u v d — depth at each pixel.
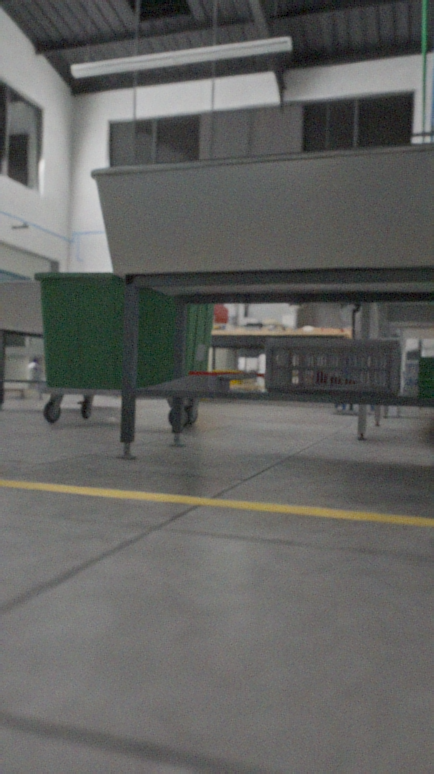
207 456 2.137
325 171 1.755
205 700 0.502
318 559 0.918
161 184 1.902
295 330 7.914
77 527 1.066
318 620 0.680
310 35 10.965
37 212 12.088
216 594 0.753
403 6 10.140
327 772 0.413
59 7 10.757
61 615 0.671
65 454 2.067
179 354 2.421
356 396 1.839
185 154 12.613
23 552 0.905
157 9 10.628
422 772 0.417
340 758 0.429
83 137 13.088
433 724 0.477
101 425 3.384
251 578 0.819
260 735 0.454
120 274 2.007
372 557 0.938
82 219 13.081
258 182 1.815
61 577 0.800
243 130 12.178
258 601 0.733
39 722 0.462
